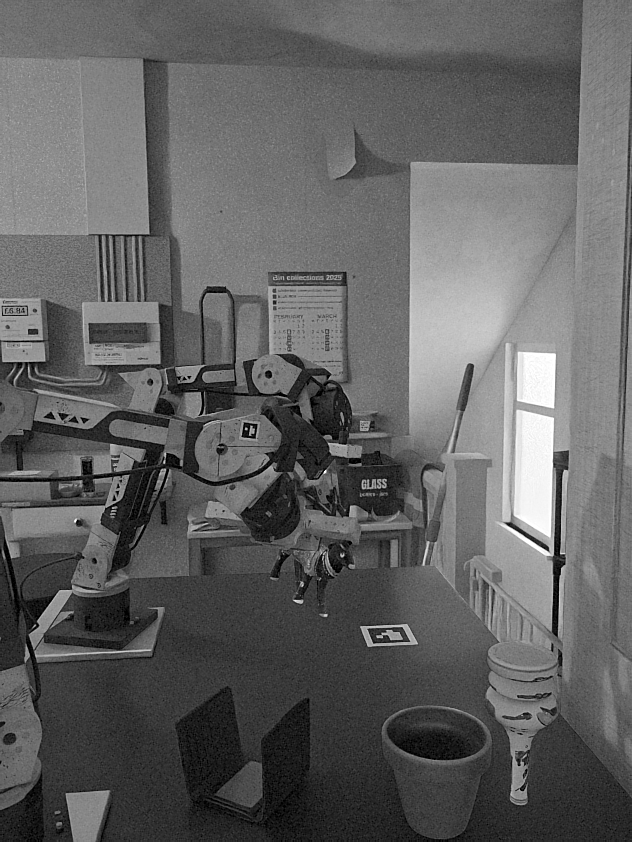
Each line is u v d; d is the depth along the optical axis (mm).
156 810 788
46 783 838
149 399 1108
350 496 2574
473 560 2005
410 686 1061
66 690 1061
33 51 2489
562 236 3248
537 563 3601
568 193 3041
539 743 909
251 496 741
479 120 2764
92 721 974
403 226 2776
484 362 4162
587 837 738
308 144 2697
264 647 1201
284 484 768
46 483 2461
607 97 927
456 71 2723
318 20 2272
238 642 1222
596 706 994
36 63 2552
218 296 2722
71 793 799
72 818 757
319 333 2783
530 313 3608
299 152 2697
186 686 1069
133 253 2644
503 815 773
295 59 2587
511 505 4042
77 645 1184
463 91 2744
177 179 2655
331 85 2683
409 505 2588
